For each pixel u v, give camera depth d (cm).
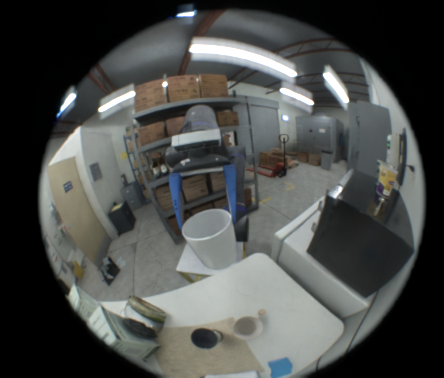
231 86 289.1
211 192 166.1
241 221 65.4
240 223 64.6
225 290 39.6
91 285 55.7
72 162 61.5
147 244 160.0
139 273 110.1
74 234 56.8
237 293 38.0
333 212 24.5
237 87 319.5
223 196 181.1
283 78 244.2
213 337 20.7
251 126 143.5
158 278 108.0
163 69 131.1
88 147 96.2
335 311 20.9
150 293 87.7
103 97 86.3
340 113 373.7
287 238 47.5
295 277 45.2
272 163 405.7
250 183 181.2
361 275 15.1
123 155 247.5
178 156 40.4
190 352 13.4
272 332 20.8
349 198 21.5
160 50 56.7
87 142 89.3
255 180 183.9
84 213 96.2
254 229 170.1
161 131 101.7
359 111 47.8
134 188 258.4
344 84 131.1
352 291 16.9
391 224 8.9
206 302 35.0
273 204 217.8
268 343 16.9
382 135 34.8
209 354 13.7
